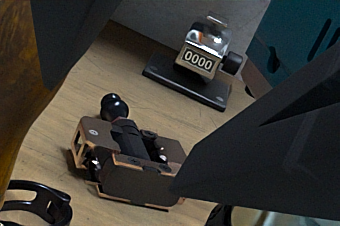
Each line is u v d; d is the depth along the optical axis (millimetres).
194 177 97
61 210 299
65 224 281
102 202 345
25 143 359
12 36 155
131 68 545
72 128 403
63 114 413
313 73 95
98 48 549
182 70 552
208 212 391
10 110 164
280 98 97
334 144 74
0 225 200
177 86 544
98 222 327
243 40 652
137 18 643
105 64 525
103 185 343
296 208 85
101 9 84
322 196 80
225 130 103
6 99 161
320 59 98
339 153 72
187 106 529
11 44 156
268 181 84
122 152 370
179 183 100
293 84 98
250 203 91
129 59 561
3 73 158
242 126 99
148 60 582
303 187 81
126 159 349
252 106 103
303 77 97
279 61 161
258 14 645
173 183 102
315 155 75
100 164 350
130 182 349
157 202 362
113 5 93
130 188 351
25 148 354
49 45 86
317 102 92
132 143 376
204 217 383
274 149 85
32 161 346
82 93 455
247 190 88
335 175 75
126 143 375
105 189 345
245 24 648
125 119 397
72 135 395
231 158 93
